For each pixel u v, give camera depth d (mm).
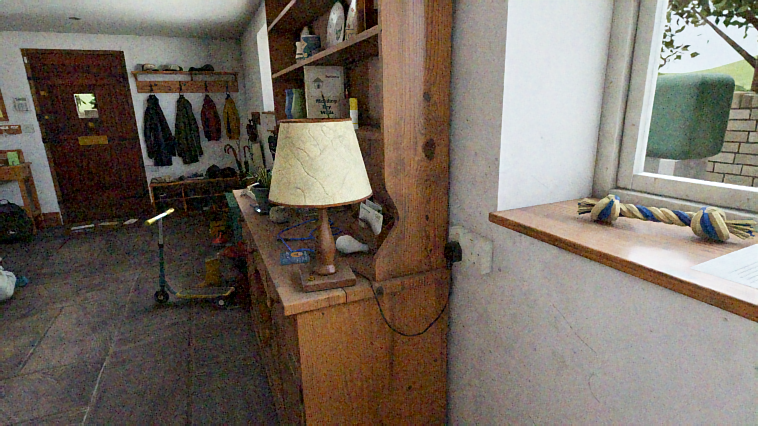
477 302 1109
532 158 988
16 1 3259
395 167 1043
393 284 1099
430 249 1149
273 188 985
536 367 927
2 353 2332
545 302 875
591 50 983
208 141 5375
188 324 2593
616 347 728
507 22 869
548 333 878
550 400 900
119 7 3530
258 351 2283
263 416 1799
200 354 2273
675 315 625
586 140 1048
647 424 692
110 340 2435
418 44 989
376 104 1466
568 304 817
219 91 5322
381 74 976
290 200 943
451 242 1089
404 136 1032
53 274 3467
